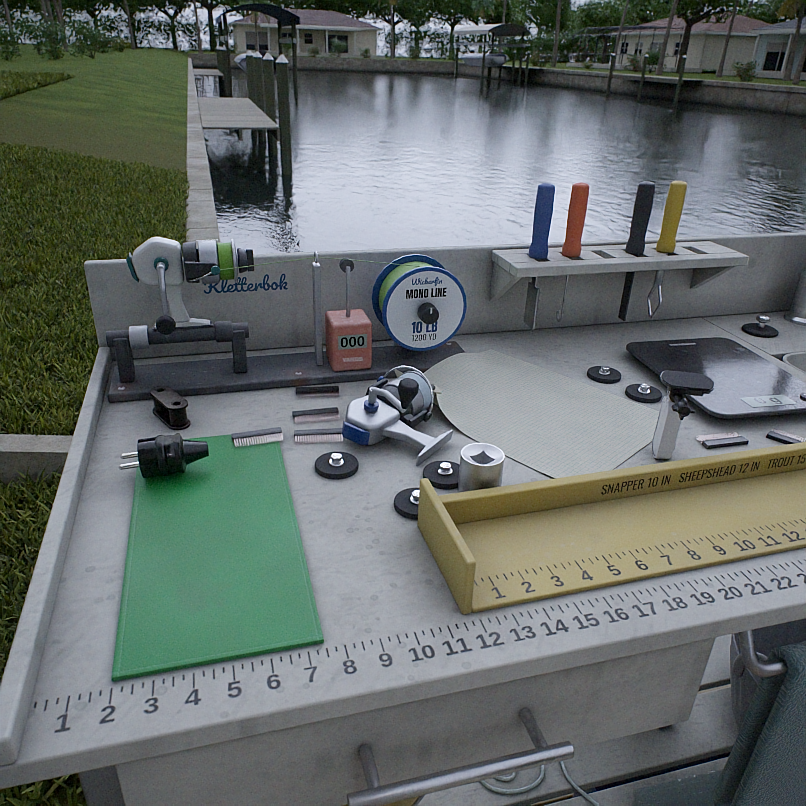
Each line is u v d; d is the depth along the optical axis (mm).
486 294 991
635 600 529
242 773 481
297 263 897
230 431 739
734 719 1147
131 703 432
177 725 419
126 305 863
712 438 756
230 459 682
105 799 469
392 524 604
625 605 523
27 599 479
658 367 884
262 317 917
